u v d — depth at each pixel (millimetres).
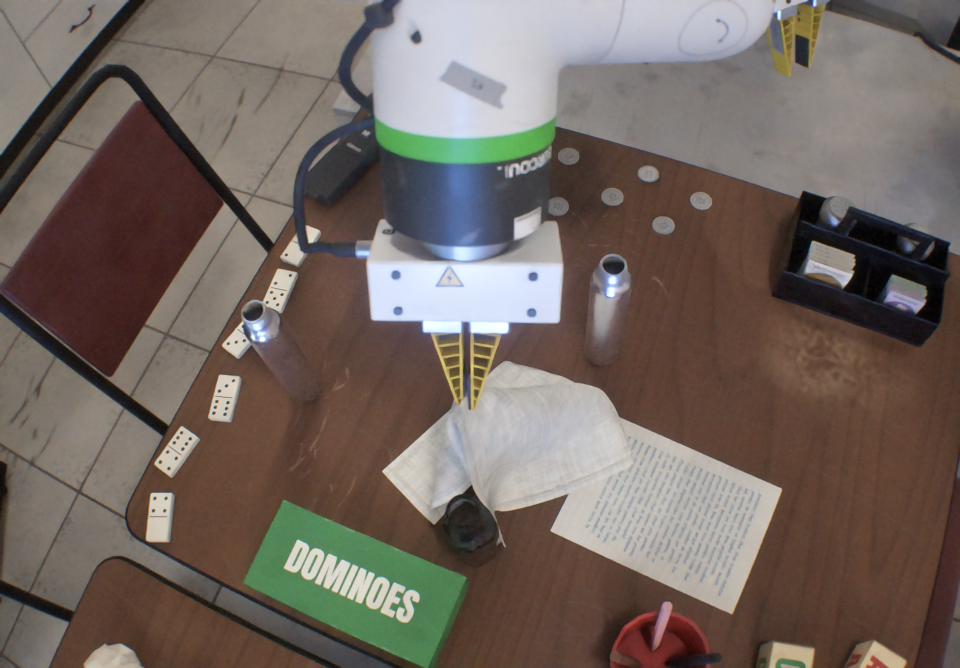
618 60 422
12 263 1820
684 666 598
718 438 720
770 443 713
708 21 398
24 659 1371
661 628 593
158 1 2242
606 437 720
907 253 711
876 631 625
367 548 657
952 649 1256
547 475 711
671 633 642
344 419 757
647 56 420
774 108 1074
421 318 488
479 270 468
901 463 692
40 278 869
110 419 1601
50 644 1385
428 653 614
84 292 931
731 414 729
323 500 722
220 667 657
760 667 608
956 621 1280
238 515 720
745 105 1079
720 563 667
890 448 699
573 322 785
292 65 2031
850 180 1010
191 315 1700
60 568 1457
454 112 390
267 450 748
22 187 1936
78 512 1510
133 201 969
